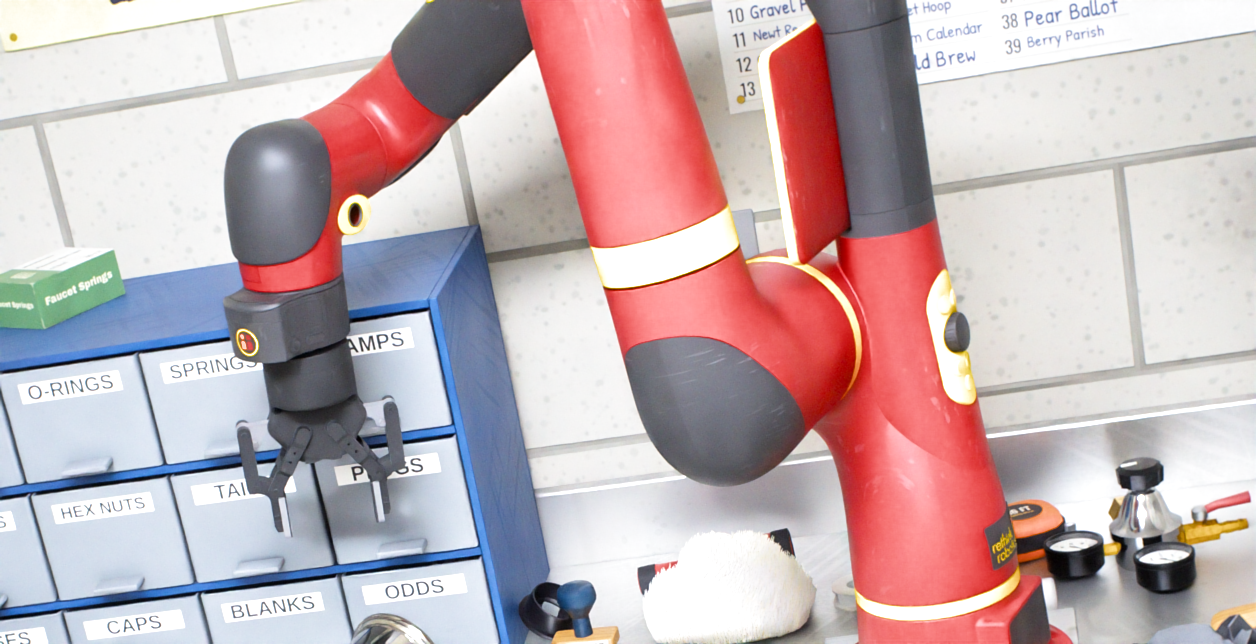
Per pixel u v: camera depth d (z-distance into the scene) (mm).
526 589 2564
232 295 2188
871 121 2033
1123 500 2405
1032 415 2587
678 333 1947
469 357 2439
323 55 2541
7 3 2559
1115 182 2486
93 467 2418
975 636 2165
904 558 2147
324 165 2150
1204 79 2437
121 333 2431
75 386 2413
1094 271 2522
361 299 2379
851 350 2082
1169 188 2481
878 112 2031
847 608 2454
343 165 2177
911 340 2096
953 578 2146
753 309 1969
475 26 2128
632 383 2001
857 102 2029
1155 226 2497
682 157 1915
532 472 2682
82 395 2417
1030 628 2199
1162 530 2386
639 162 1908
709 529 2654
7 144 2620
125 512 2457
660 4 1898
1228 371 2543
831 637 2405
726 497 2638
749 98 2497
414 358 2359
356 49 2534
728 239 1950
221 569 2468
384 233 2603
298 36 2537
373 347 2359
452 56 2155
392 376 2368
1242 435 2541
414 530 2425
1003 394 2582
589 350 2622
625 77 1891
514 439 2593
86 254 2550
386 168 2234
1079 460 2573
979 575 2151
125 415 2419
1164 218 2493
